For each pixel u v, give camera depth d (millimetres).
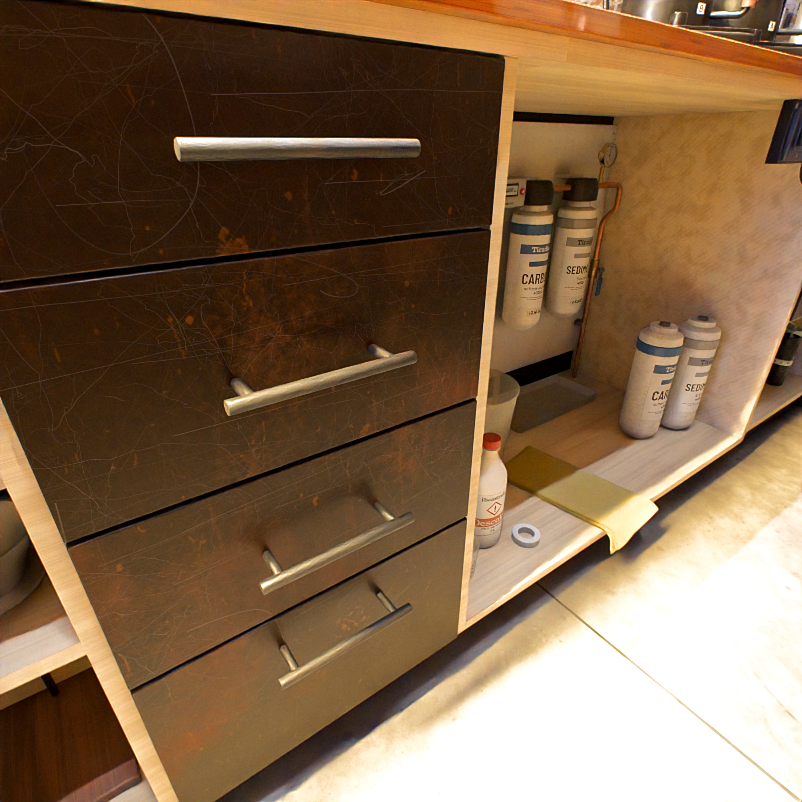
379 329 450
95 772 578
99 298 311
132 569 399
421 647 720
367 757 713
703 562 1046
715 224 1185
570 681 814
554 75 539
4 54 246
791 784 680
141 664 441
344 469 492
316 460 467
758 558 1056
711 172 1162
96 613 395
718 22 768
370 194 392
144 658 440
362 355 450
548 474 1115
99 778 572
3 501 497
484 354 556
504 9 375
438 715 766
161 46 280
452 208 445
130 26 269
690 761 707
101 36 264
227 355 375
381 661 672
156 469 378
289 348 404
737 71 620
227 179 328
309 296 396
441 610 712
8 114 255
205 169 318
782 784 681
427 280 460
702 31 619
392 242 422
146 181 302
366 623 617
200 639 469
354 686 657
